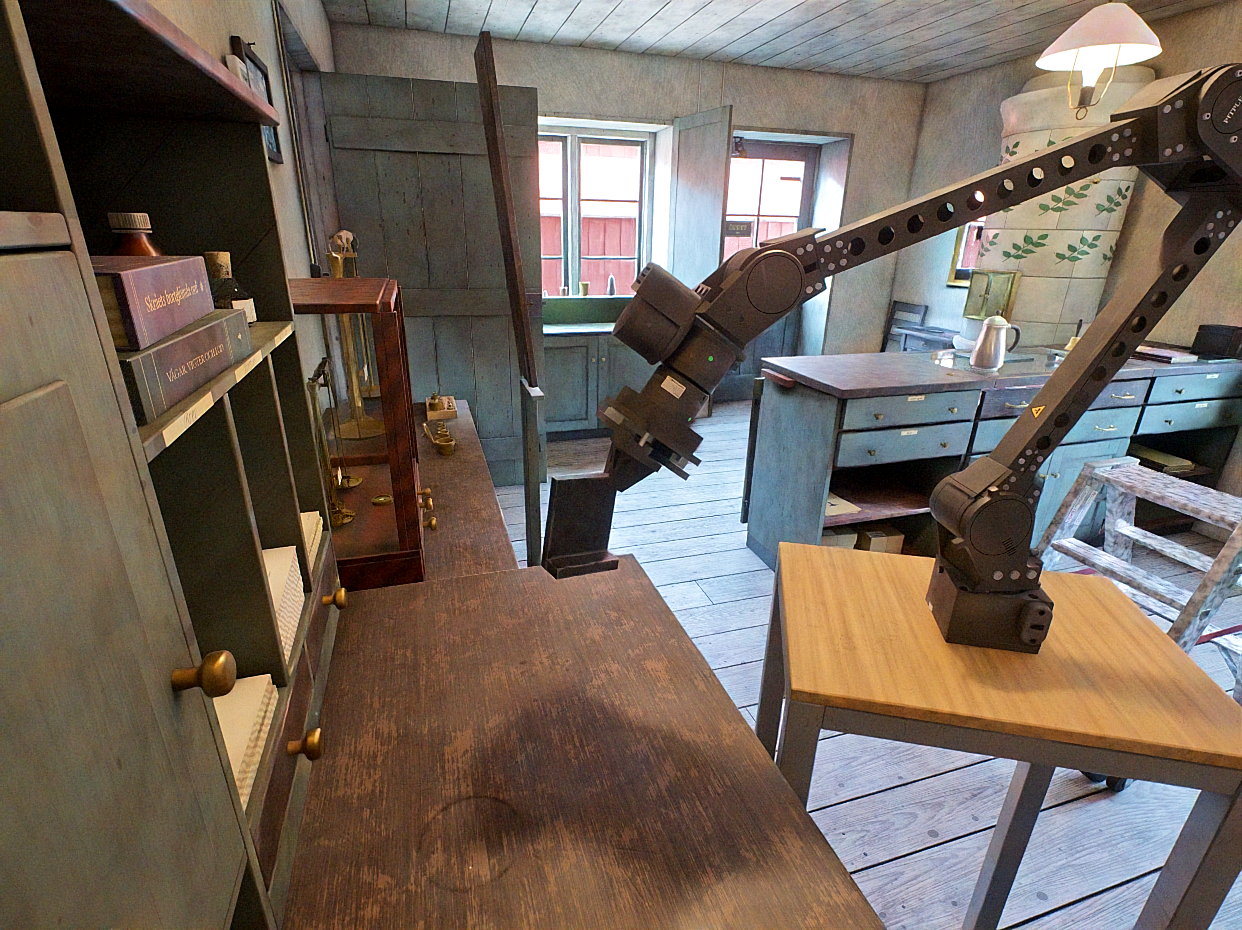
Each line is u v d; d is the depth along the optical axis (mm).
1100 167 534
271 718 469
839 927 436
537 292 3179
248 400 551
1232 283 2931
